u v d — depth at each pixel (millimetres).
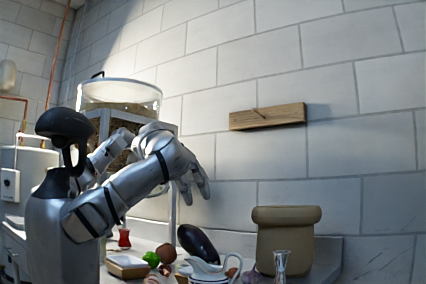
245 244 1145
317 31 1122
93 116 1012
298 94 1138
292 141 1126
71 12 2524
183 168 569
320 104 1080
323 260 955
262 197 1162
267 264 841
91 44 2187
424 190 809
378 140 934
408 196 840
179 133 1463
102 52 2047
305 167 1080
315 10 1136
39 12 2235
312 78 1112
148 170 529
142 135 626
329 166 1027
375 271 855
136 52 1784
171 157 543
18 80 2089
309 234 838
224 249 1196
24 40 2126
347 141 1001
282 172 1130
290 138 1132
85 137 622
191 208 1355
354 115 998
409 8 897
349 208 958
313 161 1065
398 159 882
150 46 1710
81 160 619
